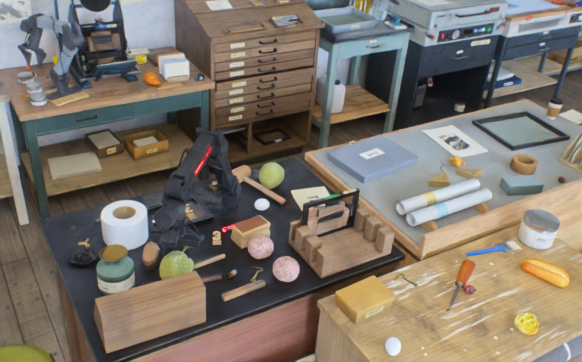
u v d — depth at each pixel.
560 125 3.160
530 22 4.892
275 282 2.008
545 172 2.735
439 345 1.816
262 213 2.335
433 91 5.486
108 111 3.484
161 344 1.756
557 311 1.972
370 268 2.102
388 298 1.897
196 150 1.945
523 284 2.075
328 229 2.210
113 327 1.676
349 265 2.084
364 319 1.883
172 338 1.777
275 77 4.009
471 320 1.913
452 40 4.558
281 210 2.360
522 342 1.847
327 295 2.114
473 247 2.234
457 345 1.821
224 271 2.039
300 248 2.120
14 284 3.195
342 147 2.740
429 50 4.518
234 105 3.993
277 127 4.642
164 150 4.047
